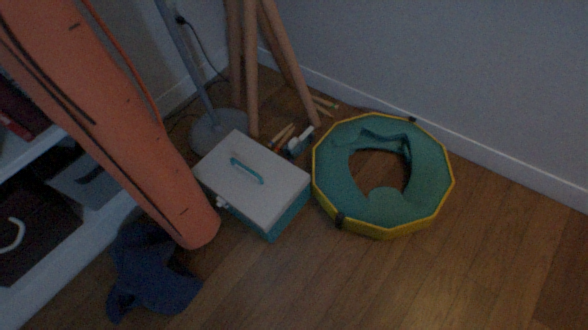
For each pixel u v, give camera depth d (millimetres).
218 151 973
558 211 897
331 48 1065
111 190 922
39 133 686
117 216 951
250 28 819
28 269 834
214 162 950
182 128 1228
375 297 819
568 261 820
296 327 798
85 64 488
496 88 795
